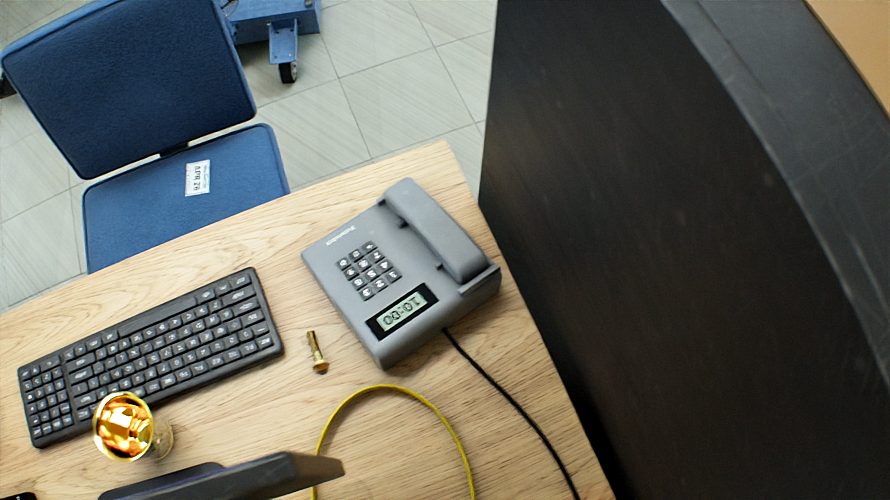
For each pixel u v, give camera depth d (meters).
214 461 0.802
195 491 0.395
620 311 0.624
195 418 0.824
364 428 0.826
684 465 0.584
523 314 0.887
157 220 1.243
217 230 0.933
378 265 0.861
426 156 0.981
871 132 0.328
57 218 1.755
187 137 1.281
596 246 0.626
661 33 0.378
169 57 1.084
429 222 0.844
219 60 1.138
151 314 0.861
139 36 1.006
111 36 0.978
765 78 0.340
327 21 2.028
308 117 1.881
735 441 0.465
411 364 0.860
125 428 0.779
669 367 0.552
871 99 0.338
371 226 0.906
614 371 0.700
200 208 1.252
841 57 0.351
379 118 1.878
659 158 0.445
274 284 0.901
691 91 0.373
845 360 0.304
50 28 0.910
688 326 0.491
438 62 1.958
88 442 0.802
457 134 1.858
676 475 0.612
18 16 2.123
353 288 0.851
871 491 0.295
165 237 1.231
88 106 1.086
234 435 0.817
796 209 0.313
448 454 0.814
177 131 1.248
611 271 0.611
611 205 0.557
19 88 0.975
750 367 0.413
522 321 0.884
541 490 0.795
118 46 1.006
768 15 0.361
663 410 0.596
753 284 0.380
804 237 0.314
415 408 0.837
